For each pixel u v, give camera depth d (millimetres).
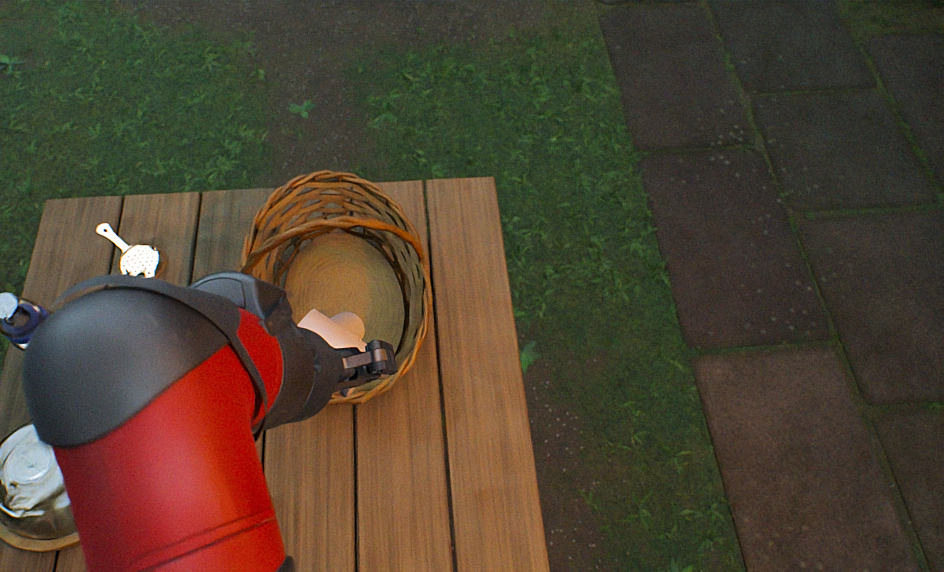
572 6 2520
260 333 387
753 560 1589
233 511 295
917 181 2187
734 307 1923
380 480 926
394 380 883
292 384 417
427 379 1001
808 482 1687
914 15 2598
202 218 1118
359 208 1071
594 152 2182
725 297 1938
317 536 887
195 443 296
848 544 1619
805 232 2063
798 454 1721
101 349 287
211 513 288
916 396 1816
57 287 1043
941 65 2459
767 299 1941
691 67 2390
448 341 1032
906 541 1631
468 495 922
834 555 1605
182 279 1061
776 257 2014
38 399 290
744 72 2391
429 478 931
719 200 2108
